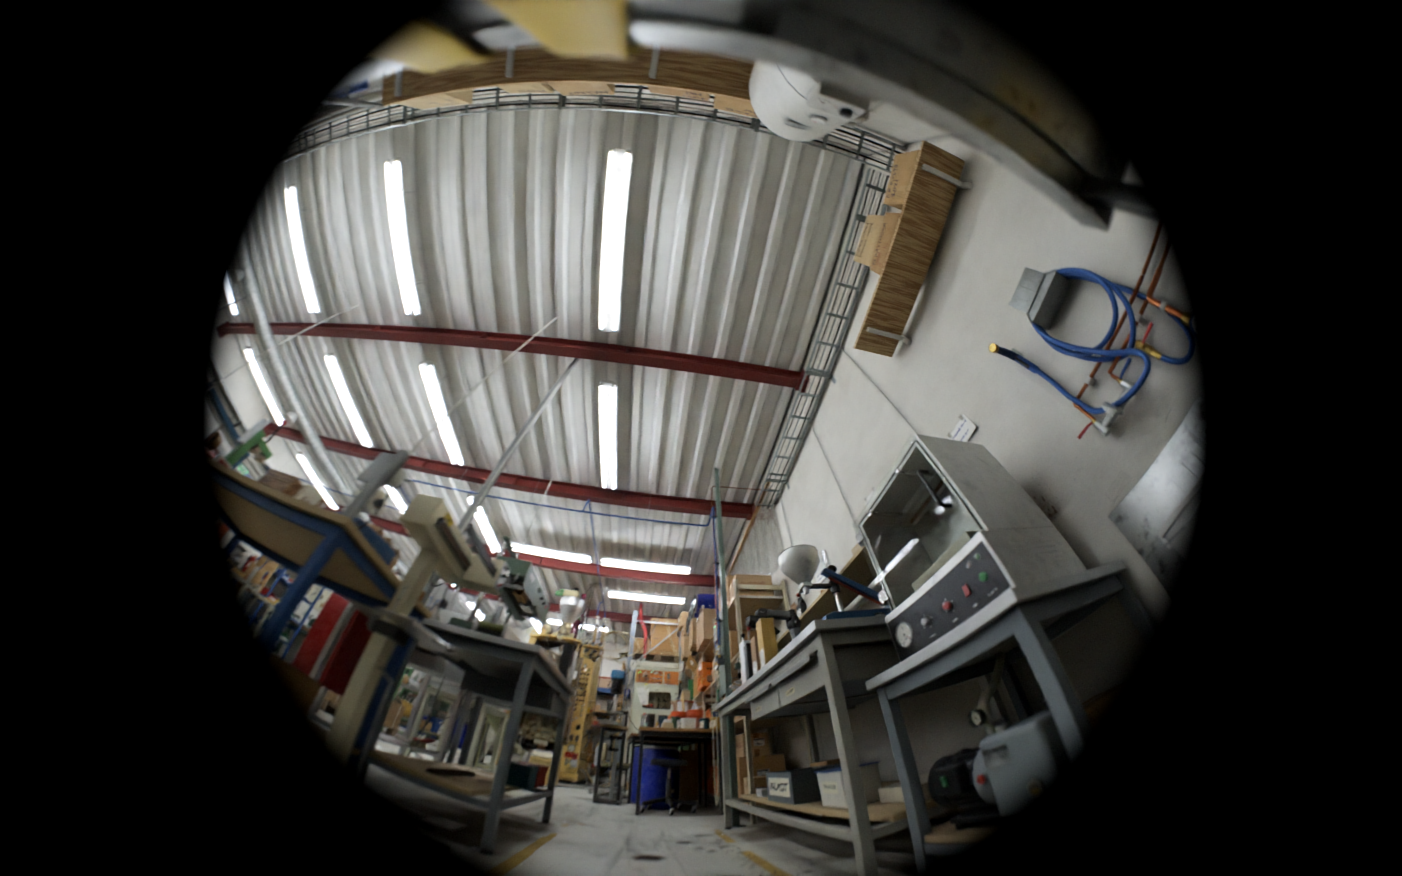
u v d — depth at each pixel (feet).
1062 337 2.687
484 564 3.634
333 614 3.477
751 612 10.148
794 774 3.462
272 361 8.211
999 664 1.990
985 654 2.356
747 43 0.724
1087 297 2.324
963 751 1.627
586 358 10.145
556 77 3.204
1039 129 0.792
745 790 5.543
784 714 4.426
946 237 4.633
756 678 4.483
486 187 7.508
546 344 9.821
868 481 6.597
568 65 3.118
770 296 9.858
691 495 14.837
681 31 0.694
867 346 5.962
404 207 6.790
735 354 11.021
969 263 4.155
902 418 5.738
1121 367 1.980
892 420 6.043
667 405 12.173
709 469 14.098
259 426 2.984
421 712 5.198
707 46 0.778
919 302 5.418
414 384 11.156
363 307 9.101
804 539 9.267
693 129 6.954
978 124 0.782
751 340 10.576
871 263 5.559
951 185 4.137
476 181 7.256
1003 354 3.275
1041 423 2.953
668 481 14.494
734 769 5.391
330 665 2.852
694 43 0.766
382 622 2.370
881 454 6.273
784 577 10.212
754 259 9.190
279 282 7.664
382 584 2.773
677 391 11.832
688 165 7.514
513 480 13.930
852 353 7.894
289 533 2.530
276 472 2.355
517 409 12.131
